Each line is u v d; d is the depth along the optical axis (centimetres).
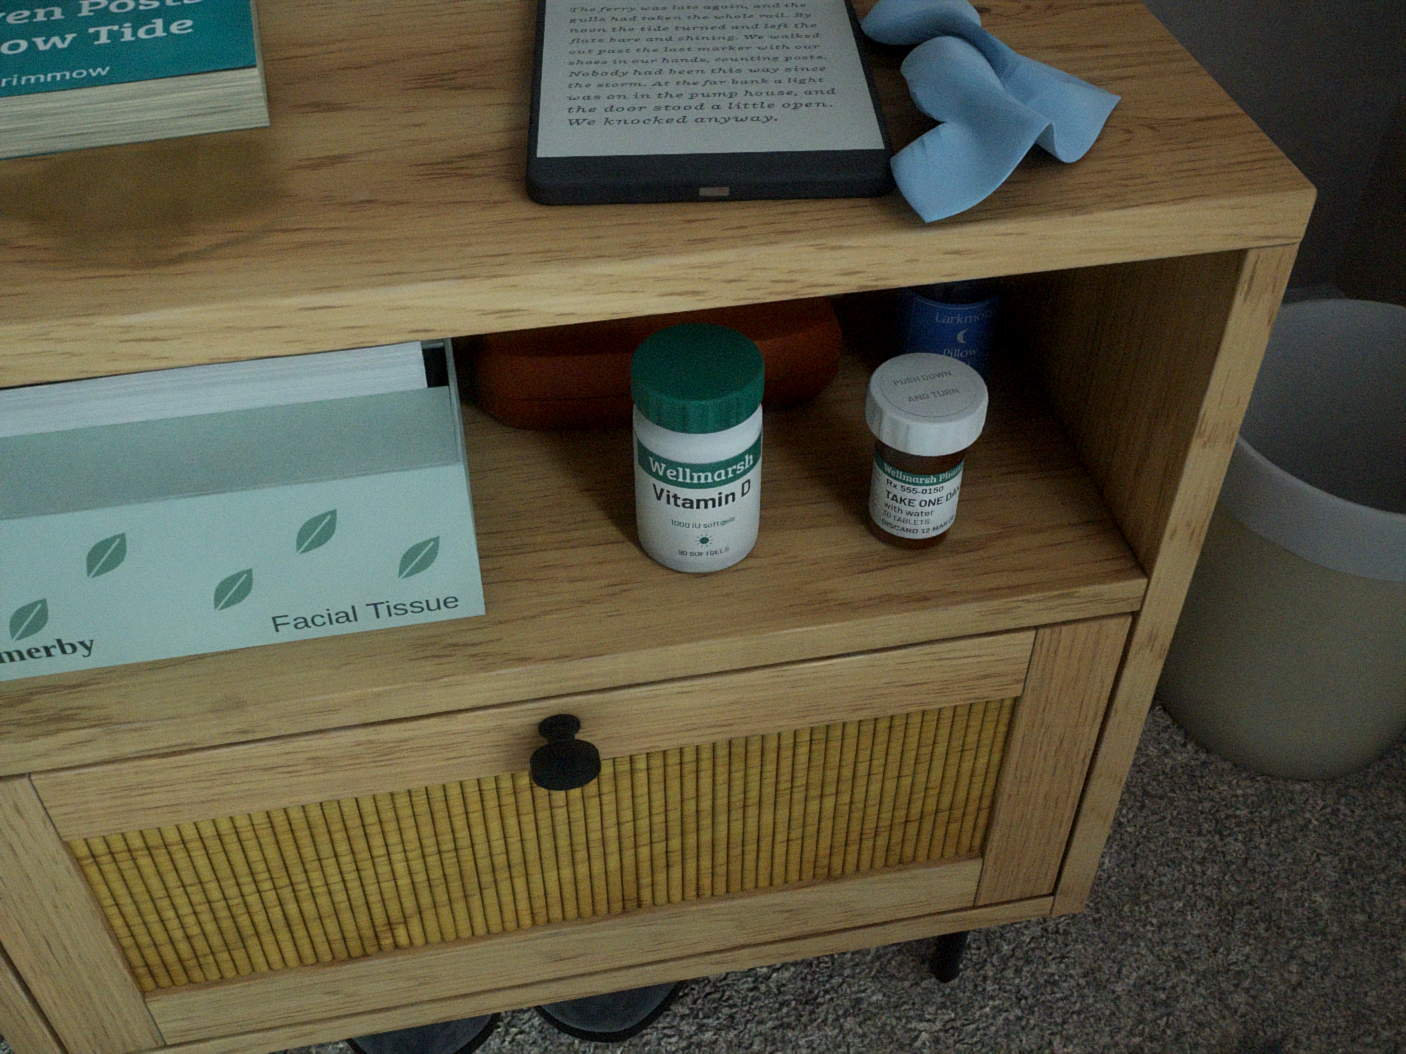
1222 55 103.4
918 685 59.3
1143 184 46.0
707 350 53.7
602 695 56.0
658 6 53.1
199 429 52.2
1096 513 60.1
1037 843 69.1
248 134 48.1
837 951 72.4
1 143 46.6
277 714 53.2
